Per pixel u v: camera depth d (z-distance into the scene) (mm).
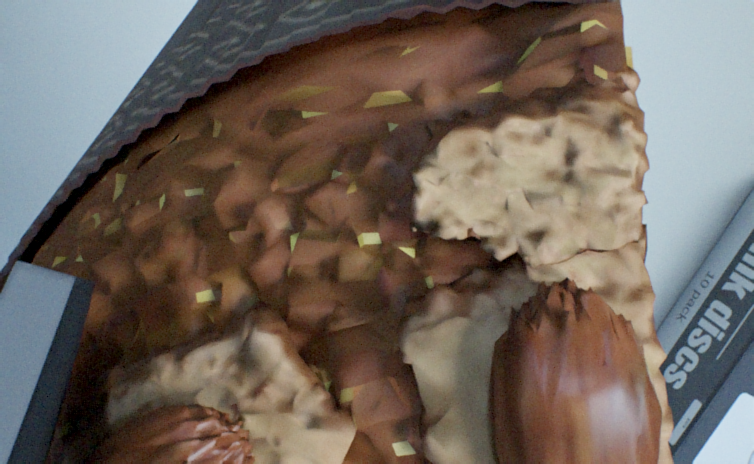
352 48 95
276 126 95
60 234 109
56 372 81
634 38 477
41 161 433
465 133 84
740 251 506
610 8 87
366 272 89
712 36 486
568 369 77
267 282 92
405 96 91
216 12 124
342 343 88
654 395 78
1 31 413
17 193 435
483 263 85
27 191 436
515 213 82
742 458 494
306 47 100
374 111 91
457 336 83
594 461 76
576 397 76
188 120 101
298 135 93
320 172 92
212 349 91
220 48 107
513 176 82
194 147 99
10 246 441
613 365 76
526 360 77
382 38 95
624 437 76
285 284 91
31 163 432
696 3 479
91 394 101
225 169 96
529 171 83
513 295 82
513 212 82
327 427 86
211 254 94
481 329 82
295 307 88
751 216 510
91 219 105
